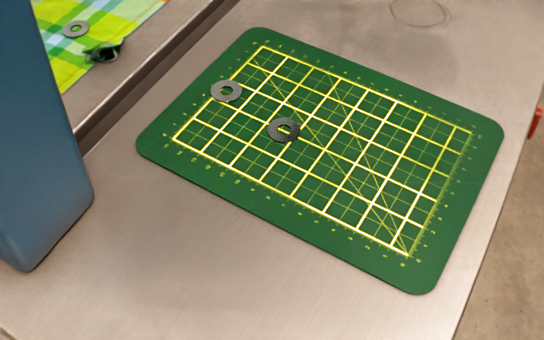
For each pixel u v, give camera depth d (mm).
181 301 360
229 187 413
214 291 365
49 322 349
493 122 457
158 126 450
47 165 340
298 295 364
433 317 355
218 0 569
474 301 1239
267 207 403
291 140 439
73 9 549
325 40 522
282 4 556
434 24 540
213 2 562
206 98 470
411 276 370
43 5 553
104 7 550
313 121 455
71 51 509
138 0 557
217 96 468
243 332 348
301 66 495
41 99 313
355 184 416
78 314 353
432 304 360
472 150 438
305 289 367
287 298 363
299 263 378
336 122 454
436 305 360
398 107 466
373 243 386
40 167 335
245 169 424
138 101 471
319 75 488
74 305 356
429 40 525
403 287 365
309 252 384
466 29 537
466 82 490
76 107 466
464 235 393
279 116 458
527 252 1317
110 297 361
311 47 511
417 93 477
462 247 387
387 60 506
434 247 384
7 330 344
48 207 356
